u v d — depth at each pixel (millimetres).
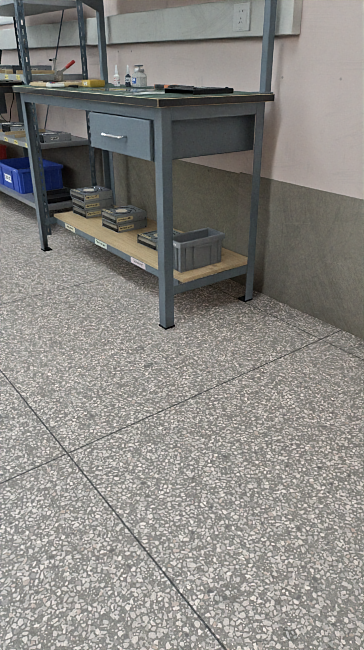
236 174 2126
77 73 2954
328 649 864
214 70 2067
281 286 2097
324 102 1701
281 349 1774
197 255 1946
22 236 2926
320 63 1672
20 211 3421
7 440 1342
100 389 1553
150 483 1206
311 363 1691
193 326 1928
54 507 1140
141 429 1384
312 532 1080
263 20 1750
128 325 1934
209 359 1712
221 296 2177
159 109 1558
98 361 1699
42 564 1010
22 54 2522
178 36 2114
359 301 1806
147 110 1610
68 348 1776
